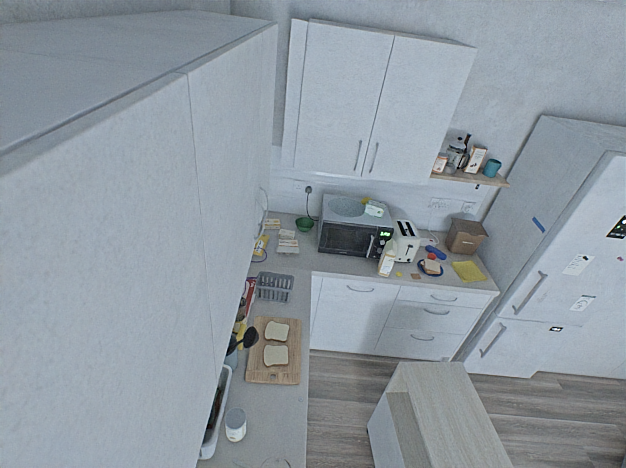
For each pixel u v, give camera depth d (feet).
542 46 5.726
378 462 6.112
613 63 5.858
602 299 6.458
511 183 6.913
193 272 1.614
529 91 6.174
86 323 0.785
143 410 1.192
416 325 7.398
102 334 0.860
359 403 7.390
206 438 3.793
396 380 5.735
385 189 7.484
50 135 0.663
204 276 1.834
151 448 1.319
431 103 5.358
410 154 5.898
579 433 7.485
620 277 6.090
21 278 0.578
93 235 0.772
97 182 0.763
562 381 8.558
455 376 5.362
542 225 5.911
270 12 5.525
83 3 2.078
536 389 8.266
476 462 4.352
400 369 5.515
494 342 7.066
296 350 4.840
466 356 7.827
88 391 0.827
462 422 4.762
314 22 4.778
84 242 0.742
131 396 1.078
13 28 1.482
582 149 5.252
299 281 6.090
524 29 5.582
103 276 0.834
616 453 7.226
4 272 0.542
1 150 0.581
